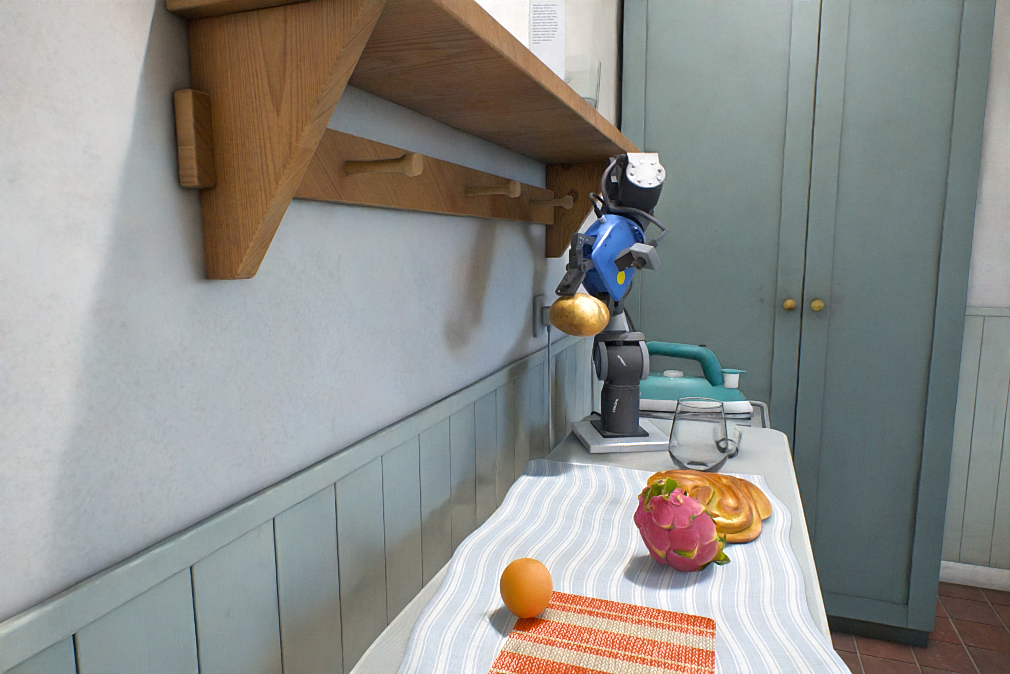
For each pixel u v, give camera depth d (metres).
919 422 1.853
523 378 1.266
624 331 1.160
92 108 0.420
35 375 0.393
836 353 1.904
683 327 2.047
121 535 0.454
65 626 0.406
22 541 0.391
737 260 1.964
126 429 0.454
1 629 0.372
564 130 0.954
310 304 0.641
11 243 0.377
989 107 2.135
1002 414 2.235
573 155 1.218
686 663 0.522
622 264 0.947
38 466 0.398
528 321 1.299
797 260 1.899
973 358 2.243
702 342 2.033
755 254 1.944
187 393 0.503
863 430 1.907
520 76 0.650
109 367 0.439
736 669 0.521
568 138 1.025
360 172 0.651
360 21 0.438
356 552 0.729
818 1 1.790
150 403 0.471
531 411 1.325
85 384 0.424
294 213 0.612
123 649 0.453
